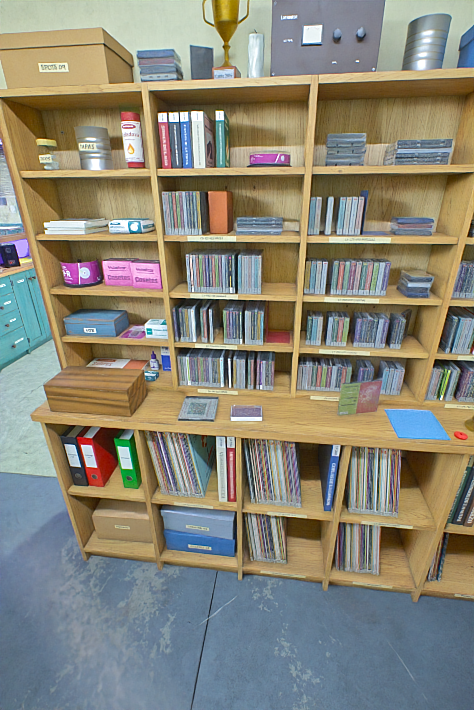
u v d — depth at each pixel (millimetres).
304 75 865
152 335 1275
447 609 1371
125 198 1220
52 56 914
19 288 3388
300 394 1265
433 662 1216
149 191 1200
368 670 1197
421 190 1097
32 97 978
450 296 1050
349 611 1366
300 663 1216
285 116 1058
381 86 896
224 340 1225
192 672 1195
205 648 1258
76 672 1196
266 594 1426
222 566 1452
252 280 1120
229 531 1410
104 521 1507
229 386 1306
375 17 827
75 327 1291
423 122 1022
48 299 1224
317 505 1310
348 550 1368
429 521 1243
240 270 1110
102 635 1296
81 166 1083
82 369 1261
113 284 1257
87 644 1271
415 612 1362
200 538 1449
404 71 838
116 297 1388
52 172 1046
